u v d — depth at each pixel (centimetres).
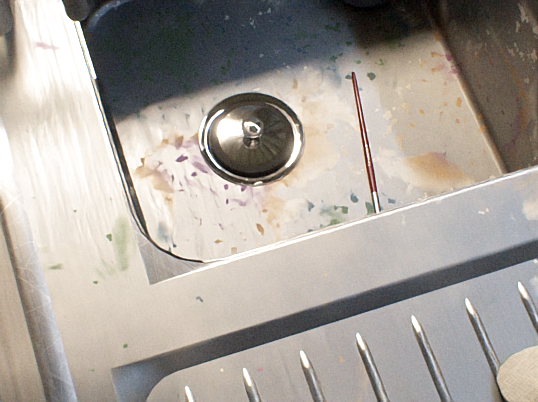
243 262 68.6
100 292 67.4
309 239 69.5
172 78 105.4
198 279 68.0
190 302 67.4
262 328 67.0
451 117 104.8
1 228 69.2
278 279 68.3
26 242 68.5
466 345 67.8
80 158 71.3
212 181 100.9
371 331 67.9
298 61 106.8
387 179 101.7
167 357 65.9
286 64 106.6
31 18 75.7
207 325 66.8
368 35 108.4
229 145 101.7
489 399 66.4
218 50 106.9
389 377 66.7
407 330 68.1
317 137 103.3
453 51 107.0
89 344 66.0
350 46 107.8
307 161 102.2
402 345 67.6
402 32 108.7
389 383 66.6
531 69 92.0
